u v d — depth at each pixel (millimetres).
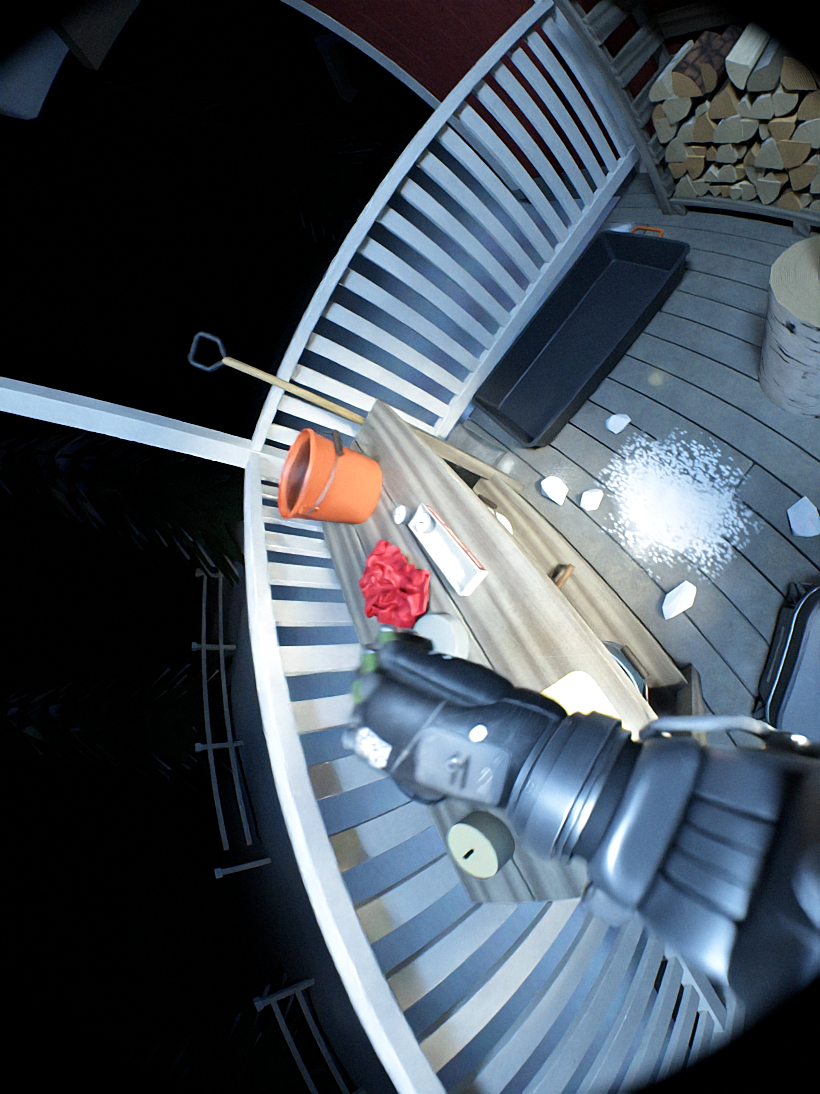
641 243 703
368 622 628
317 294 818
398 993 156
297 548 862
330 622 722
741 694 474
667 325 747
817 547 387
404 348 1079
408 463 614
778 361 383
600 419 952
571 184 1147
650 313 751
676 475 728
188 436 936
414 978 180
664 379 766
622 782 66
